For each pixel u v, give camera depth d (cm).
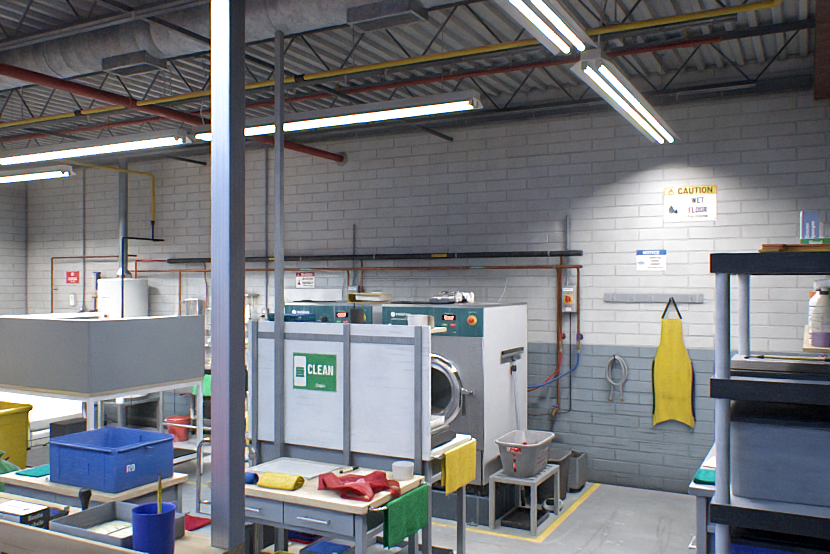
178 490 449.6
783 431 215.4
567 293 668.5
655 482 641.9
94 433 466.1
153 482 436.0
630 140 652.3
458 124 718.4
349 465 407.5
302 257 804.3
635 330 650.0
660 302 640.2
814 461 212.3
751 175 607.4
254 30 431.0
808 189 587.9
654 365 639.1
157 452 439.0
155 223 920.8
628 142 653.1
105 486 415.6
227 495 150.9
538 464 547.3
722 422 214.9
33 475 448.7
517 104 701.0
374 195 774.0
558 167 682.5
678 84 634.0
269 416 434.6
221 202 151.8
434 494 568.1
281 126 427.1
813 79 586.6
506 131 706.4
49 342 611.6
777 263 207.2
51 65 508.8
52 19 510.2
